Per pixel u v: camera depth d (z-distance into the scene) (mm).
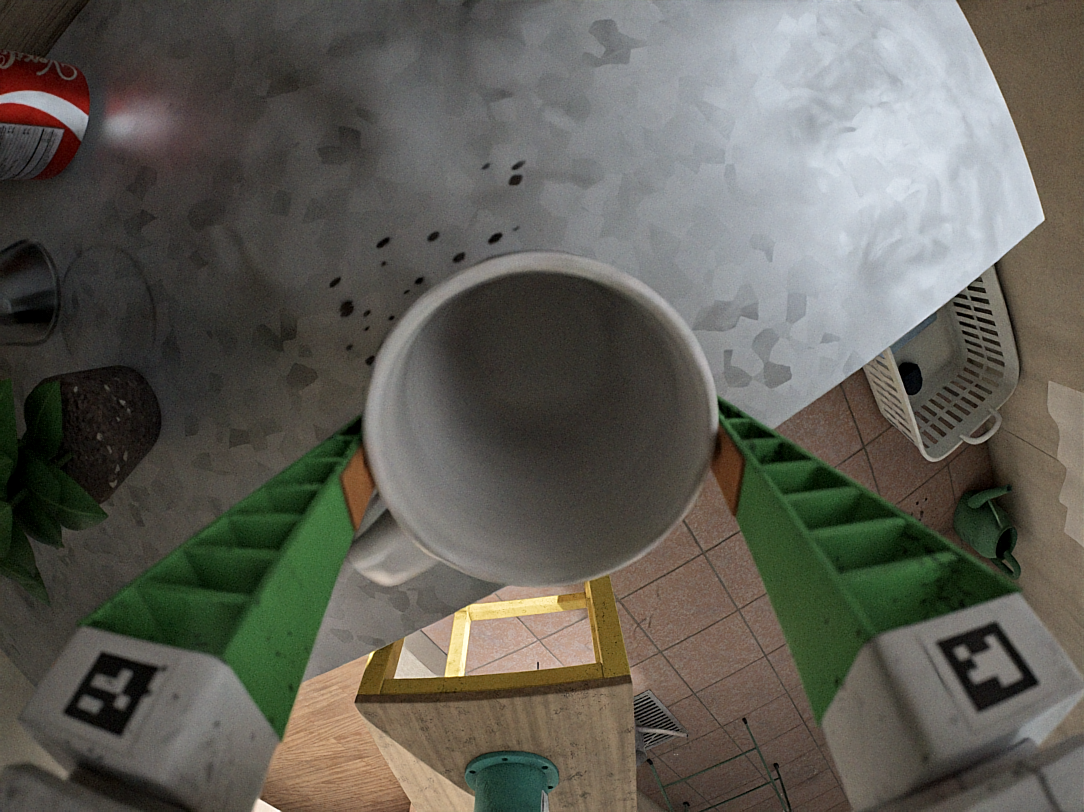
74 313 224
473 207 216
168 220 212
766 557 99
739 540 1269
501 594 1308
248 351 234
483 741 576
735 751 1573
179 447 249
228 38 185
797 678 1455
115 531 267
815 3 182
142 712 51
